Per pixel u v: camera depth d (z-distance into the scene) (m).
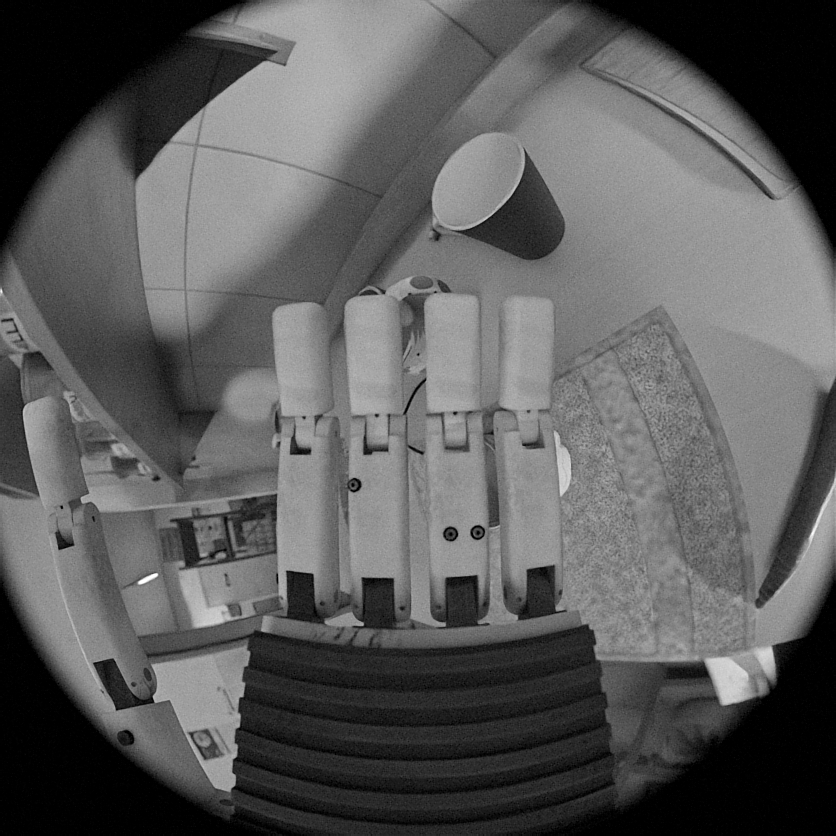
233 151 0.188
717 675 0.248
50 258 0.068
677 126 0.088
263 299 0.439
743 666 0.202
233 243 0.309
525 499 0.062
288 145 0.211
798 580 0.054
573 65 0.126
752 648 0.065
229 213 0.263
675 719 0.339
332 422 0.071
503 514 0.067
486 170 0.177
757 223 0.072
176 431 0.627
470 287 0.290
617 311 0.174
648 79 0.079
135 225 0.195
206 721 0.747
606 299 0.180
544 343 0.062
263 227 0.307
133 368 0.286
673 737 0.288
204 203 0.231
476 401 0.066
